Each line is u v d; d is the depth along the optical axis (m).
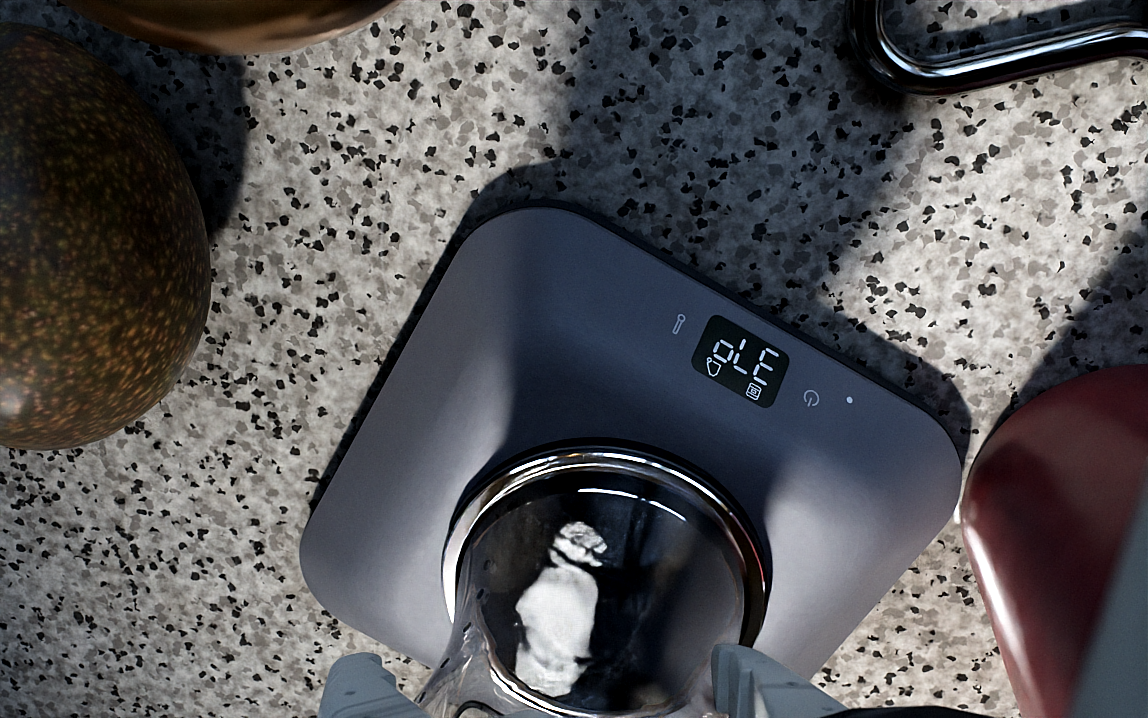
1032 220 0.263
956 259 0.269
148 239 0.238
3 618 0.354
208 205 0.288
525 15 0.259
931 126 0.258
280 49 0.171
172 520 0.330
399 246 0.286
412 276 0.289
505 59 0.264
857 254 0.272
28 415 0.233
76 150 0.232
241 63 0.272
